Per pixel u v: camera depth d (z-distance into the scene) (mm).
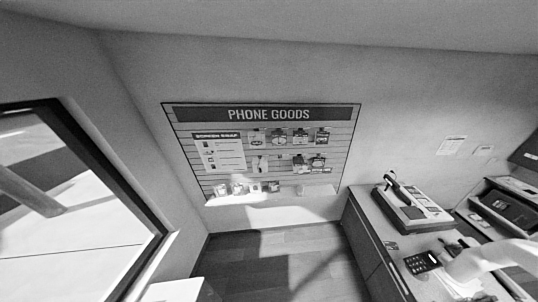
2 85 461
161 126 970
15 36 486
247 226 1706
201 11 436
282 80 911
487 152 1469
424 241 1031
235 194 1268
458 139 1372
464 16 412
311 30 596
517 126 1380
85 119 665
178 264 1195
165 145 1045
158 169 1030
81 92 643
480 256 720
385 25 507
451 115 1216
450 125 1272
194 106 906
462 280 797
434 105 1144
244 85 899
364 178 1507
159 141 1023
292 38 748
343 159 1304
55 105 603
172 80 838
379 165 1431
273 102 977
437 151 1422
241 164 1192
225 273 1418
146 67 792
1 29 462
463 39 660
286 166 1265
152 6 412
